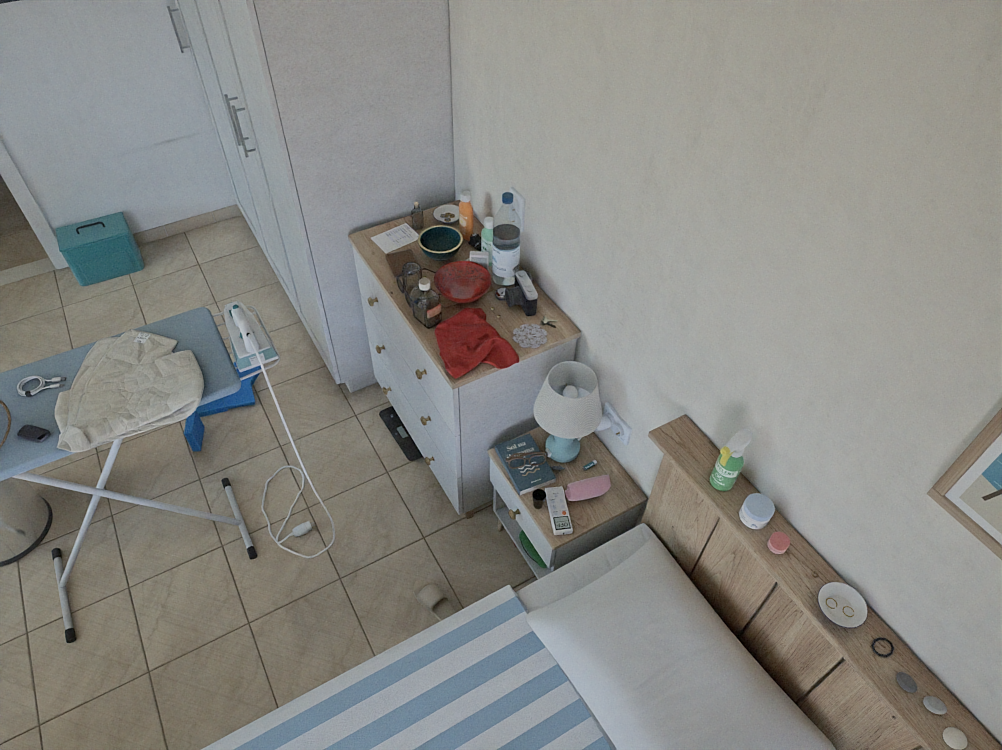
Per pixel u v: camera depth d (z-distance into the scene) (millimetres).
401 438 2905
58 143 3263
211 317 2153
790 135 1222
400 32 2121
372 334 2746
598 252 1911
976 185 979
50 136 3227
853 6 1040
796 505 1571
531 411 2342
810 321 1337
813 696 1688
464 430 2216
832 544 1513
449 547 2604
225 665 2318
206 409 2994
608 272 1904
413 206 2584
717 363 1633
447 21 2172
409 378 2470
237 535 2634
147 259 3703
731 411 1653
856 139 1114
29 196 3341
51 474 2811
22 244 3784
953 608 1288
